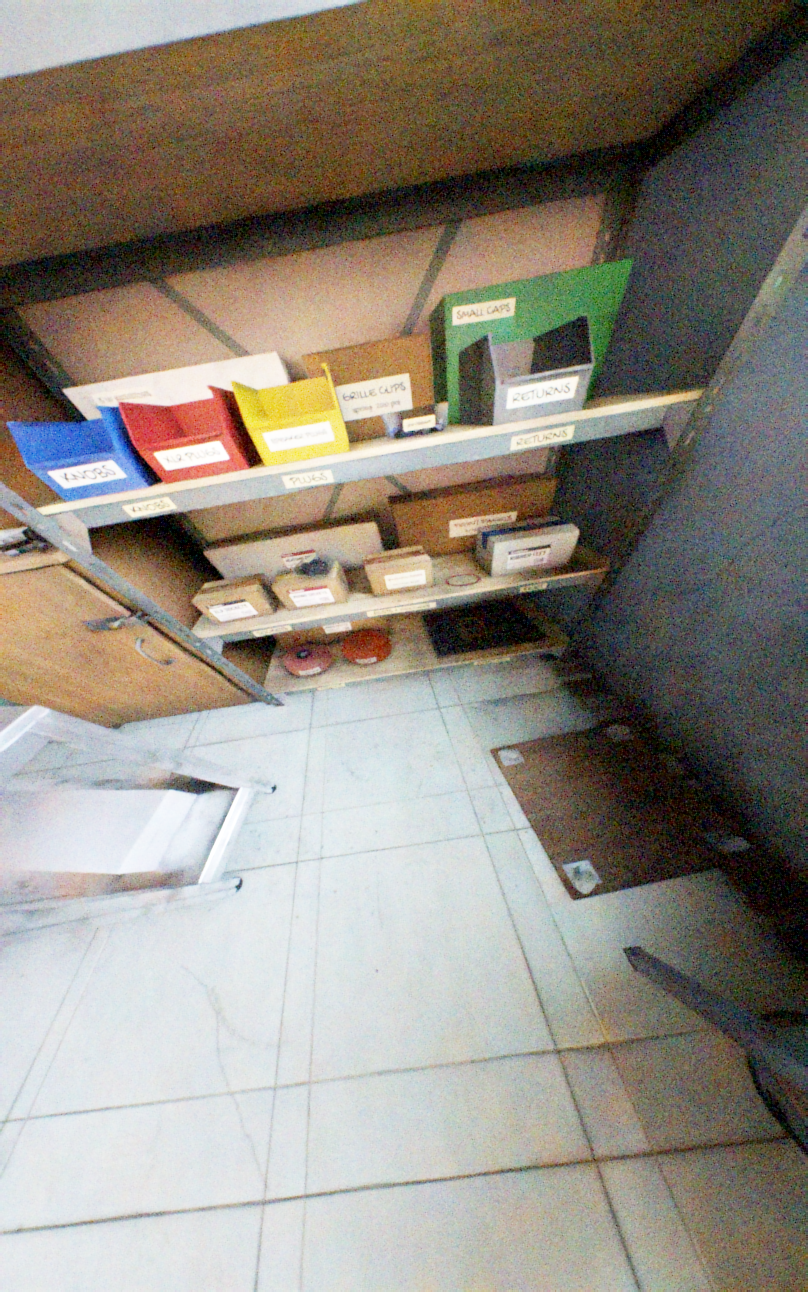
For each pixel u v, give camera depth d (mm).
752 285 431
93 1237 421
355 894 683
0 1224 438
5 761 365
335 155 400
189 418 584
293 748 1020
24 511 491
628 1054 475
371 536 892
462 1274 371
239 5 223
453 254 562
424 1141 442
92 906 432
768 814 616
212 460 480
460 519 871
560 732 927
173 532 904
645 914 593
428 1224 397
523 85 352
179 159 367
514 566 786
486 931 606
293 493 886
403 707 1093
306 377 679
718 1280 351
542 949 576
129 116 311
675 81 382
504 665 1188
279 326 610
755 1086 437
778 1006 489
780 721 549
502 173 484
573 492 914
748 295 438
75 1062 548
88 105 295
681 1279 353
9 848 656
